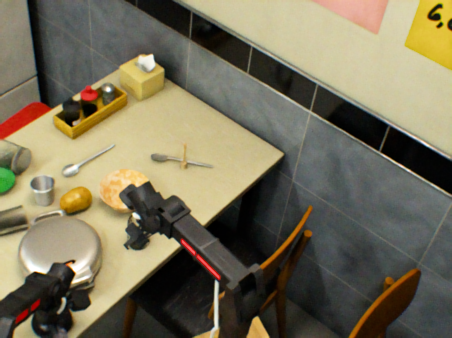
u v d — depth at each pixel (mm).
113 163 2169
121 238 1973
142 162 2184
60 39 2823
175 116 2346
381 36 1789
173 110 2366
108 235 1975
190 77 2395
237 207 2642
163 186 2124
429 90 1782
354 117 1993
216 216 2082
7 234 1942
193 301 2179
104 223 2003
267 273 1982
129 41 2515
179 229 1425
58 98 3110
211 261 1381
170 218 1433
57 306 1576
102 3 2497
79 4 2596
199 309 2161
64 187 2081
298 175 2300
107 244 1953
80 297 1672
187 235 1415
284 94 2132
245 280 1379
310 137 2161
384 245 2209
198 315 2147
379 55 1826
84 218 2008
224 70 2256
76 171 2122
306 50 1985
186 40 2300
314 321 2700
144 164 2179
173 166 2186
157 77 2368
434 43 1695
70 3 2632
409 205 2040
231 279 1357
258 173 2203
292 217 2448
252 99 2244
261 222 2591
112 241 1962
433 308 2219
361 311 2482
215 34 2190
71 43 2784
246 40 2111
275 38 2040
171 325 2139
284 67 2069
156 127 2300
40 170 2118
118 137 2250
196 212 2067
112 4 2461
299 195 2354
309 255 2505
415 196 2005
